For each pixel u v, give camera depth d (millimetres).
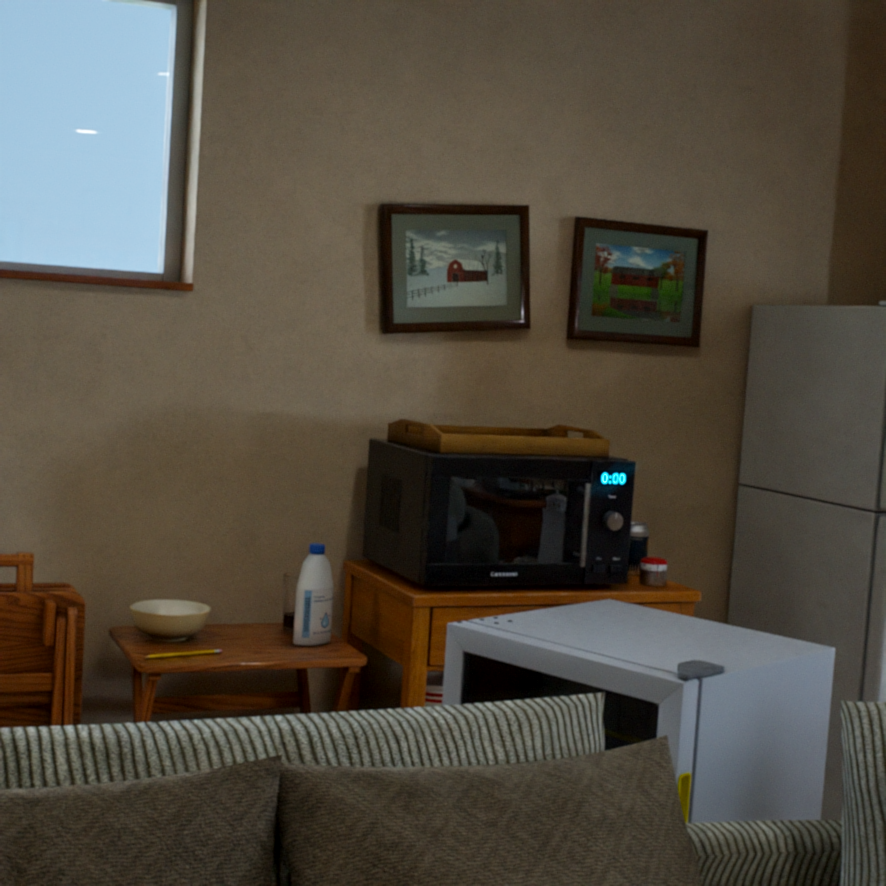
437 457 2962
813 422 3469
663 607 3201
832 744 3367
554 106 3475
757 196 3732
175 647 2956
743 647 2365
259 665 2873
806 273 3816
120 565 3159
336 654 2988
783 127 3744
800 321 3527
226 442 3229
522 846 1486
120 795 1401
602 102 3526
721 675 2156
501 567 3045
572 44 3479
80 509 3113
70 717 2862
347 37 3253
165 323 3149
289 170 3228
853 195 3854
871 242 3892
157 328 3143
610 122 3540
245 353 3227
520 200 3463
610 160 3550
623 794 1602
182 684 3240
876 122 3862
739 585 3729
